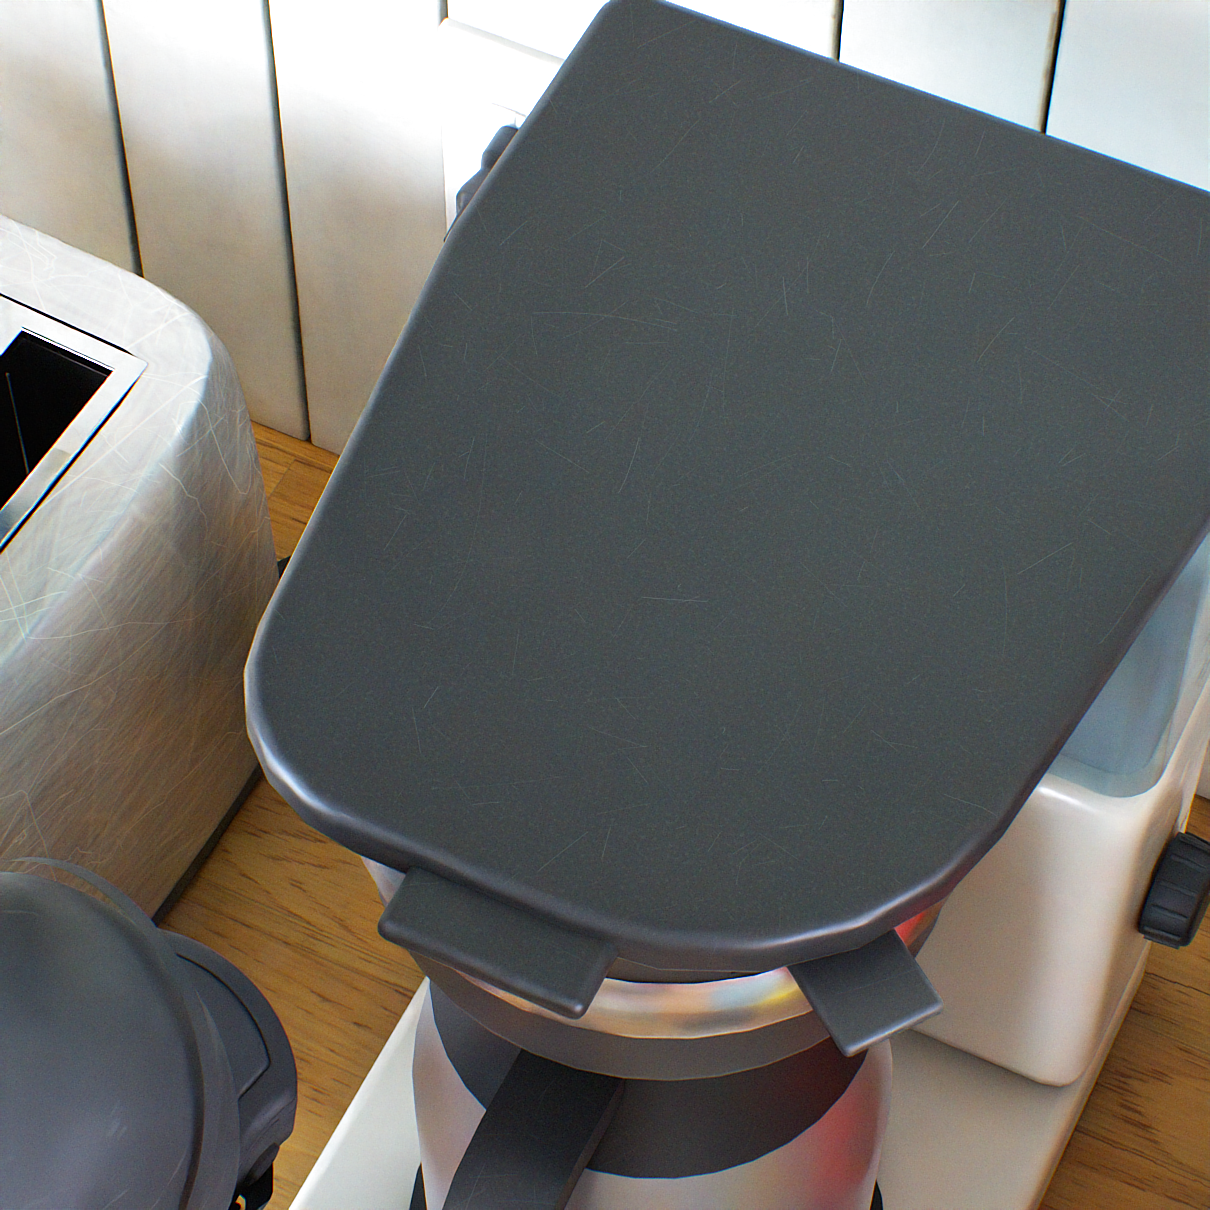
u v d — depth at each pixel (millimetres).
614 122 903
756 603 818
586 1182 920
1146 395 854
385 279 1189
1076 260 878
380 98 1118
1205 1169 1126
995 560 826
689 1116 903
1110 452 844
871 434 847
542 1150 877
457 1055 928
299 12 1104
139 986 730
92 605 1030
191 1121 736
